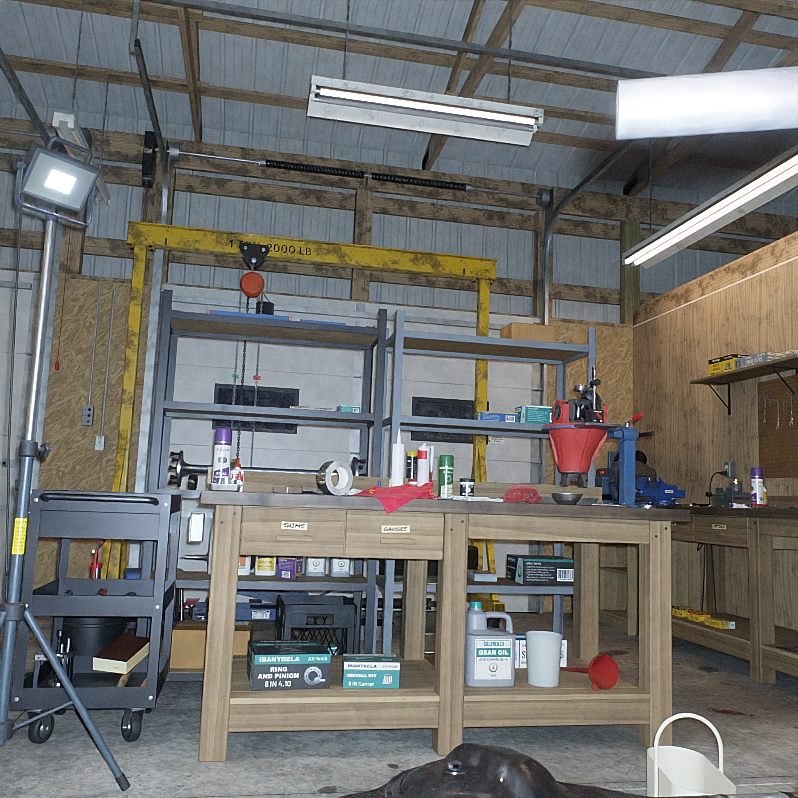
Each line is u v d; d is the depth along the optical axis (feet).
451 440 20.298
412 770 4.350
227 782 7.608
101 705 8.432
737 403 17.022
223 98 19.618
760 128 1.225
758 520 13.287
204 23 17.625
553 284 21.994
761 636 13.041
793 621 14.884
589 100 20.159
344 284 20.884
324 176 20.624
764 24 18.184
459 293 21.542
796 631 14.601
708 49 18.800
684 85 1.217
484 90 19.764
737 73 1.211
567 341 21.496
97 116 20.072
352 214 21.161
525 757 4.086
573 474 10.455
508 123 13.399
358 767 8.177
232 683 8.919
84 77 18.913
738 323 17.170
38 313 7.367
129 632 14.566
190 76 16.924
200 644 10.767
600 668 9.611
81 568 18.282
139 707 8.507
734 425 17.077
